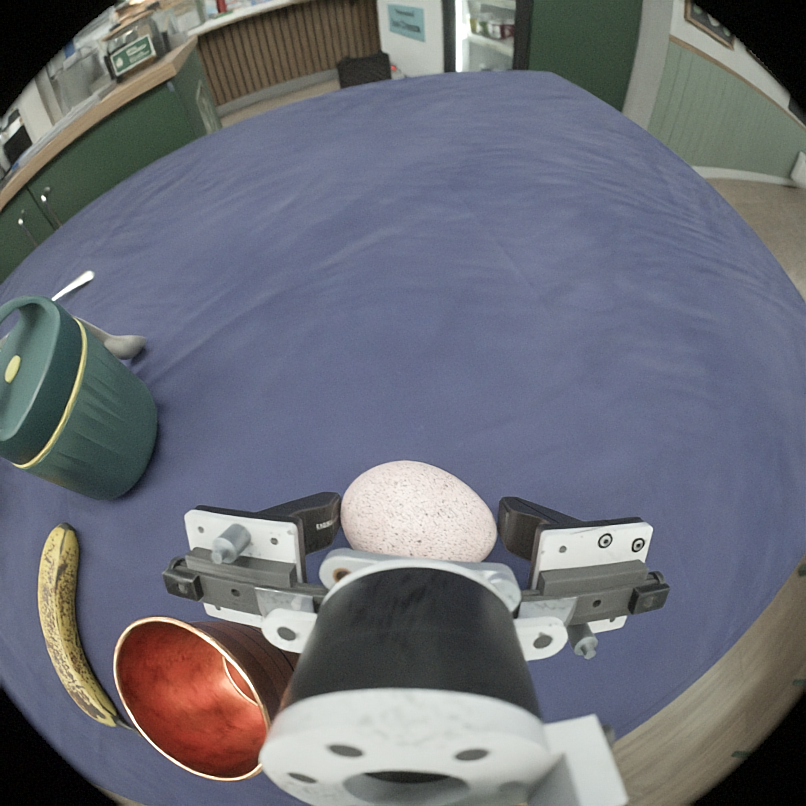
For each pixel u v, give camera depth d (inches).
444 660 2.23
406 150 14.83
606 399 9.65
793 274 49.79
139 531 8.74
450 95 17.80
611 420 9.40
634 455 8.97
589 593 4.22
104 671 6.78
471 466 9.17
